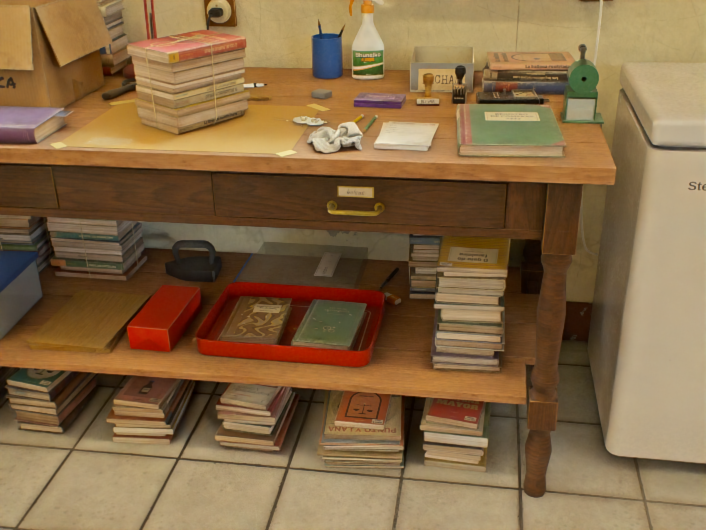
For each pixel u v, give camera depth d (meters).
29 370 2.233
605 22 2.194
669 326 1.872
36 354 2.090
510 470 2.066
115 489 2.031
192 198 1.791
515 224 1.704
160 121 1.827
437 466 2.081
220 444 2.148
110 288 2.402
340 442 2.049
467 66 2.061
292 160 1.670
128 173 1.789
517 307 2.259
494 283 1.885
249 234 2.625
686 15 2.158
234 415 2.101
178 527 1.912
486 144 1.637
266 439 2.122
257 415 2.096
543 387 1.839
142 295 2.320
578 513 1.929
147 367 2.026
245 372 1.998
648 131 1.730
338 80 2.228
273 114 1.941
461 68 1.950
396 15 2.267
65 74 2.020
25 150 1.752
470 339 1.949
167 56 1.721
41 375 2.210
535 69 2.037
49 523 1.933
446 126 1.835
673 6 2.153
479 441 2.013
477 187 1.680
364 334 2.138
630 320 1.886
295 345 2.071
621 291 1.946
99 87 2.189
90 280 2.450
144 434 2.187
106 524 1.925
